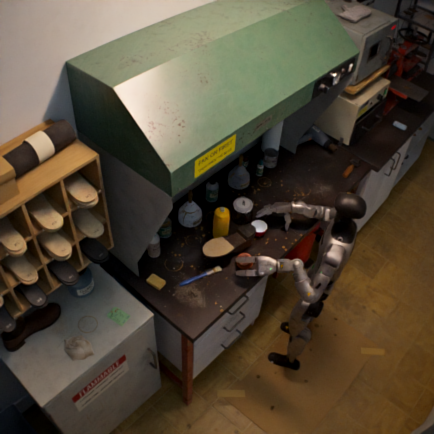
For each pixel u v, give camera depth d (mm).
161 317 2144
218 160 1591
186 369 2193
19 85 1419
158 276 2091
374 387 2655
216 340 2272
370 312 3026
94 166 1507
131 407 2368
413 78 3433
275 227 2305
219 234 2199
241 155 2377
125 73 1448
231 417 2527
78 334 1873
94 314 1943
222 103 1572
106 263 2128
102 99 1467
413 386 2652
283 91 1724
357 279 3211
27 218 1368
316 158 2685
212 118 1537
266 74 1704
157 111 1444
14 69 1370
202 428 2477
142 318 1942
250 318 2522
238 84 1627
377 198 3307
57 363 1777
